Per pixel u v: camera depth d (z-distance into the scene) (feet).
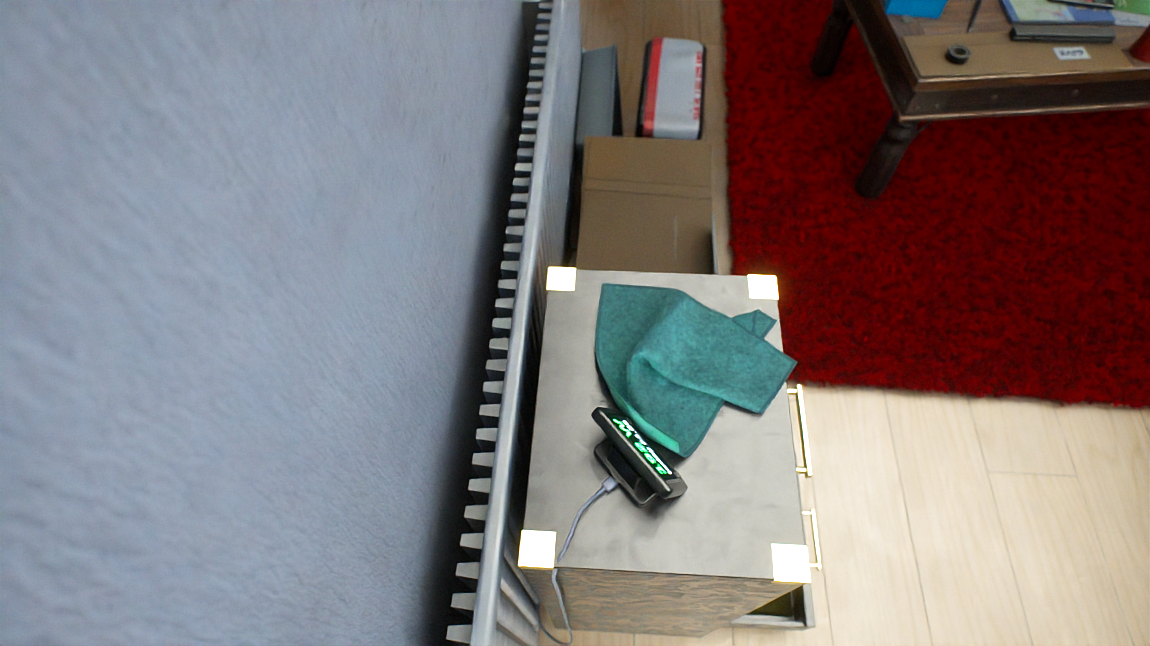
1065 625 4.100
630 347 2.461
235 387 1.071
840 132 6.211
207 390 0.996
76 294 0.744
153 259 0.867
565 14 3.684
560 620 3.625
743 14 7.090
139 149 0.833
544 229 3.112
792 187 5.857
